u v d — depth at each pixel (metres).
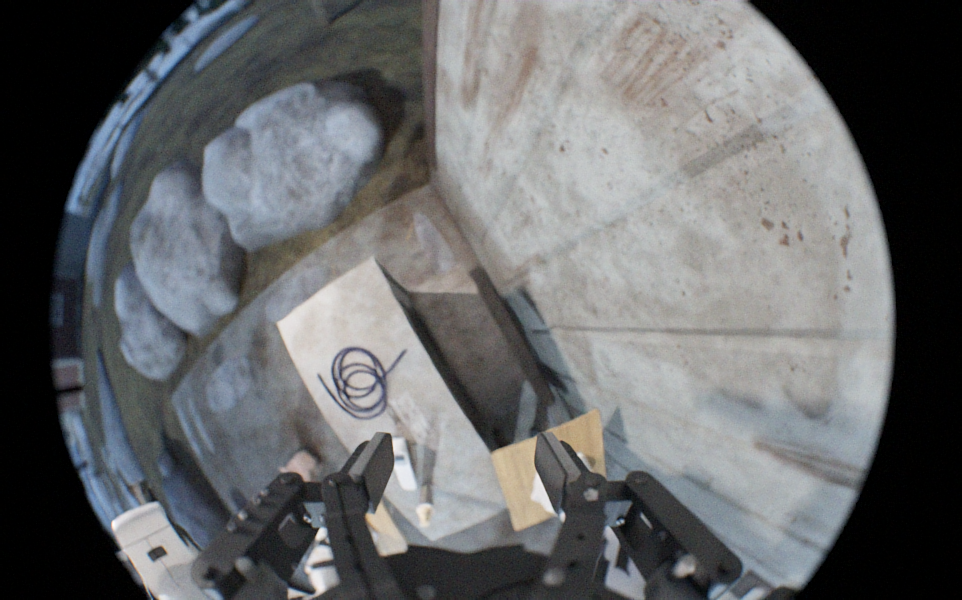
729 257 0.176
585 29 0.125
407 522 1.224
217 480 0.998
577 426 0.561
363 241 1.215
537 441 0.108
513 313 1.229
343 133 0.863
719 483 0.267
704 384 0.289
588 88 0.208
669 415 0.425
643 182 0.246
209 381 1.043
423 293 1.117
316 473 1.045
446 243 1.271
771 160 0.062
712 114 0.094
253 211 0.835
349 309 0.506
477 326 1.147
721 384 0.249
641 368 0.465
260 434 1.106
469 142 0.610
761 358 0.162
